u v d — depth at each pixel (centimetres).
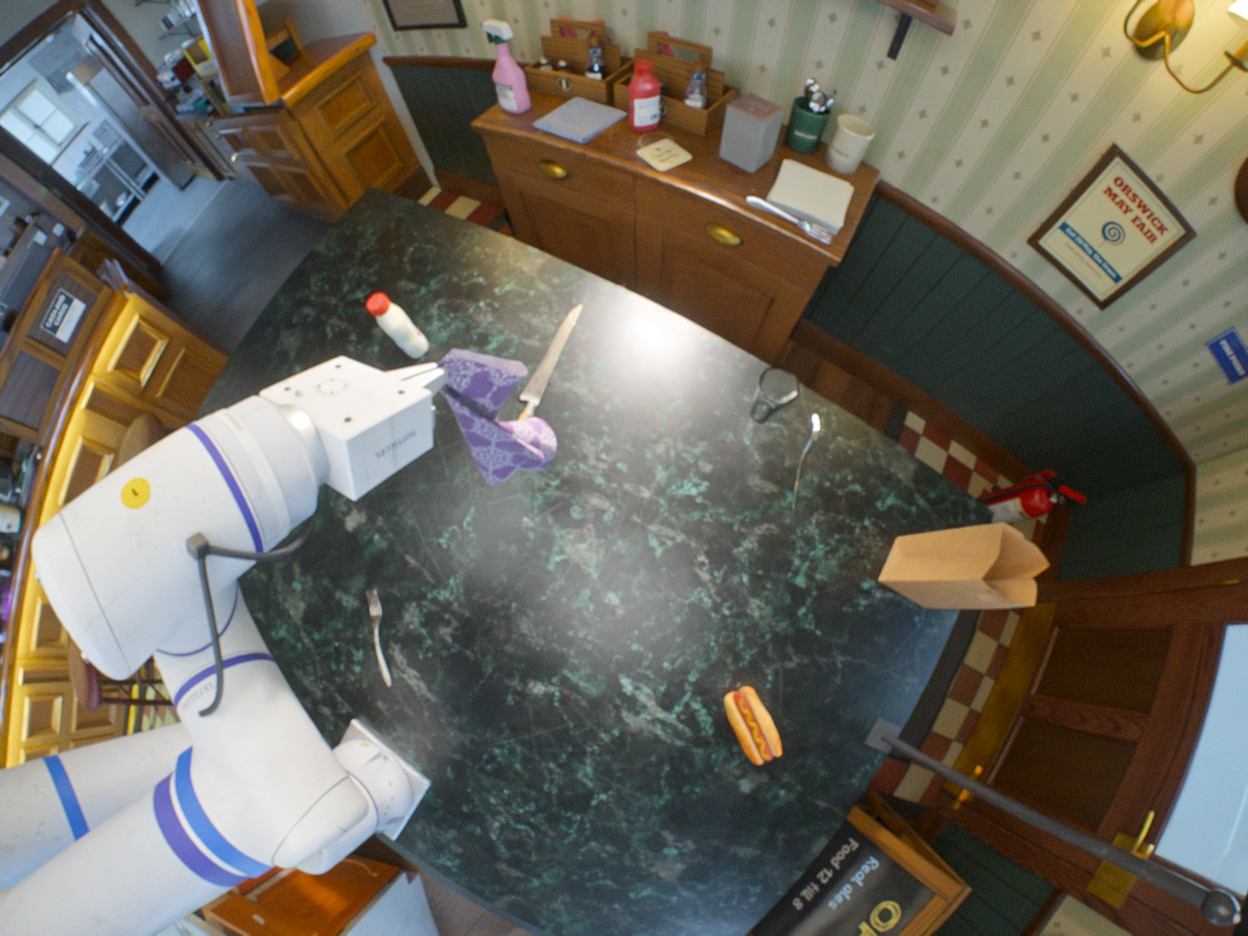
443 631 77.2
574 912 61.9
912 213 95.5
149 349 105.2
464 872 63.9
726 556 80.8
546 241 135.6
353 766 60.9
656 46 77.6
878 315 138.5
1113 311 71.9
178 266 206.0
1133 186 42.9
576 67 92.1
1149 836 33.0
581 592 79.3
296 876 84.9
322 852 40.1
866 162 91.5
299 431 24.7
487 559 80.7
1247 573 40.4
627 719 73.5
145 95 110.0
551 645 76.9
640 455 85.5
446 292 95.5
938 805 123.1
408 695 73.9
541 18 89.0
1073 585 122.5
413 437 32.2
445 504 83.3
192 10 68.6
